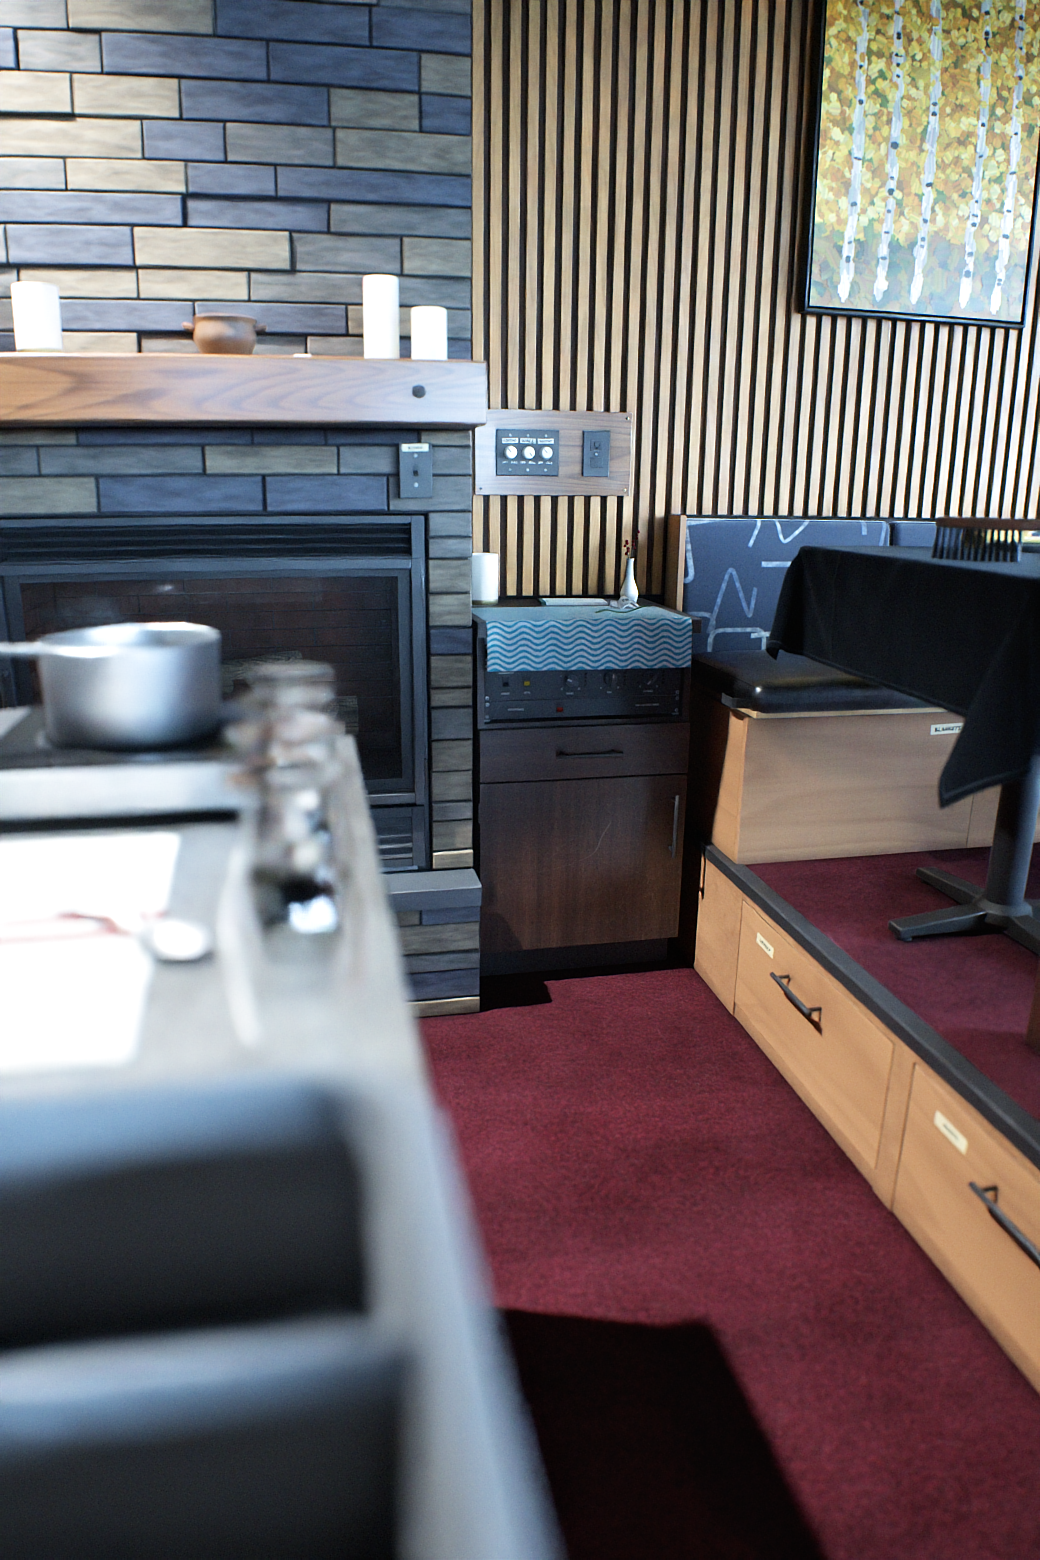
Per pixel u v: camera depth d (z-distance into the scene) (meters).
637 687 2.428
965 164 2.538
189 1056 0.585
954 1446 1.301
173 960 0.703
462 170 1.978
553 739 2.385
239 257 1.943
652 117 2.398
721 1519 1.208
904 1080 1.698
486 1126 1.994
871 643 1.876
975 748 1.480
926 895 2.240
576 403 2.556
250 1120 0.390
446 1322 0.275
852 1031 1.865
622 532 2.675
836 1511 1.215
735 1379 1.414
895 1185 1.740
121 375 1.804
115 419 1.823
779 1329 1.502
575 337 2.523
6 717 1.152
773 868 2.394
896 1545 1.170
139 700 1.002
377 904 0.801
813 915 2.133
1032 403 2.809
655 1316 1.529
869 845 2.474
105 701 0.995
